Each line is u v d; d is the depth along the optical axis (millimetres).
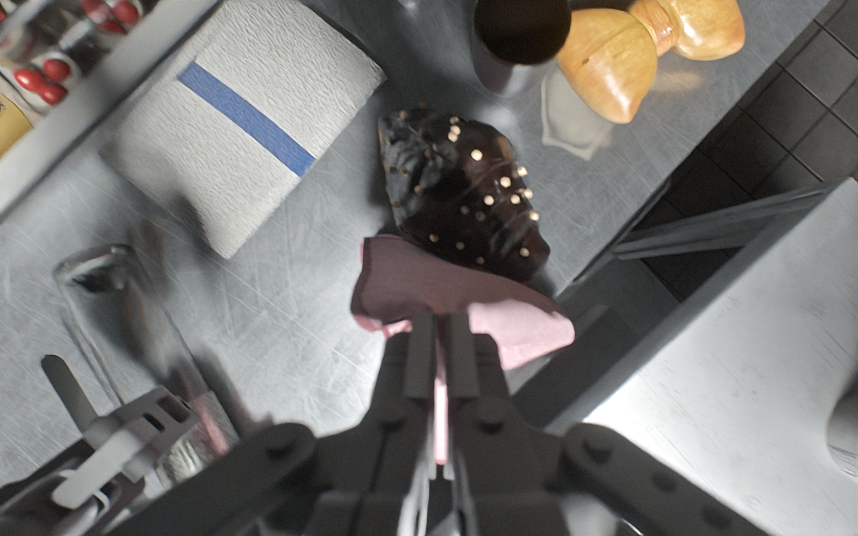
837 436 411
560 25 290
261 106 329
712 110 348
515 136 345
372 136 343
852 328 429
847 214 434
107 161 328
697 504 68
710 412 423
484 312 153
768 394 425
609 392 429
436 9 349
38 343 332
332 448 83
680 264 1150
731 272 457
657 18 305
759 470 421
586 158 345
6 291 333
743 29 321
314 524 58
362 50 346
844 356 428
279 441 76
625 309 991
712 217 644
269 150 328
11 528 136
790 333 428
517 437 79
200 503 66
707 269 1150
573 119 346
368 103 344
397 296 132
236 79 330
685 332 426
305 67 331
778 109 1174
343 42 333
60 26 507
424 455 84
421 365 100
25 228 336
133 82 385
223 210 326
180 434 184
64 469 184
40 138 391
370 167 342
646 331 990
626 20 305
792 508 420
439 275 182
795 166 1167
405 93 345
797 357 427
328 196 341
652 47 306
